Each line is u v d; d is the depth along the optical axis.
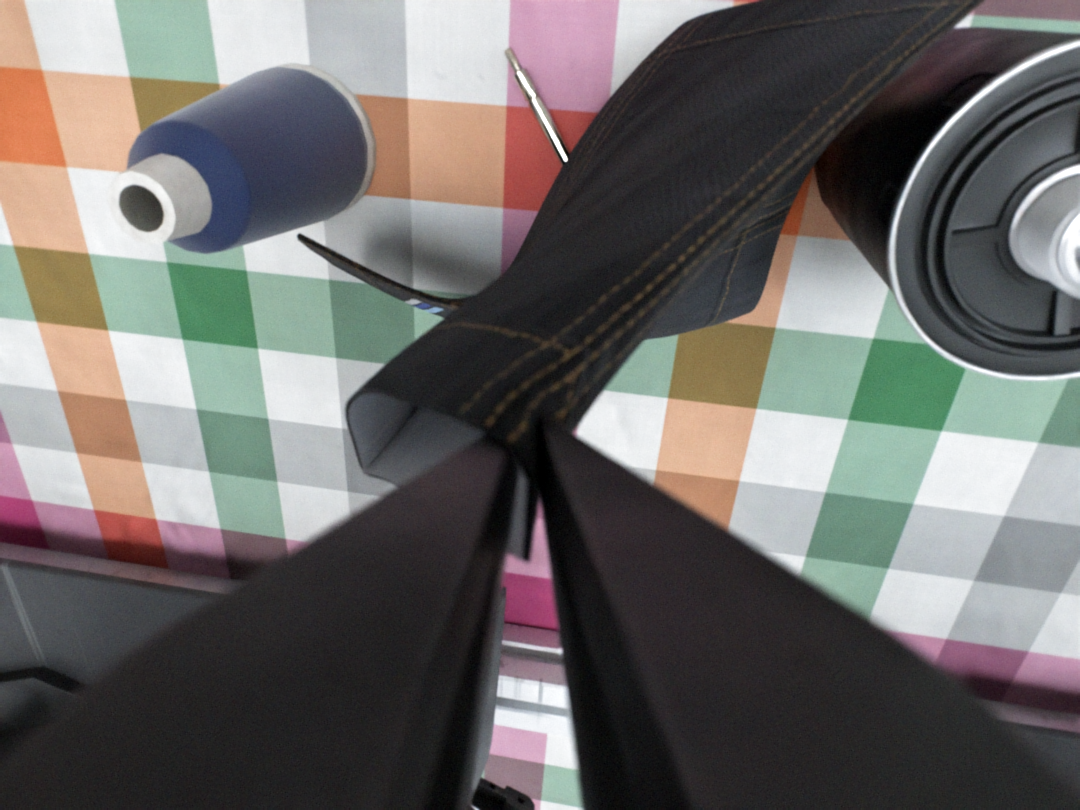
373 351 0.350
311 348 0.355
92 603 0.402
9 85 0.315
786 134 0.135
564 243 0.146
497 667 0.295
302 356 0.358
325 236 0.325
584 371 0.102
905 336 0.305
